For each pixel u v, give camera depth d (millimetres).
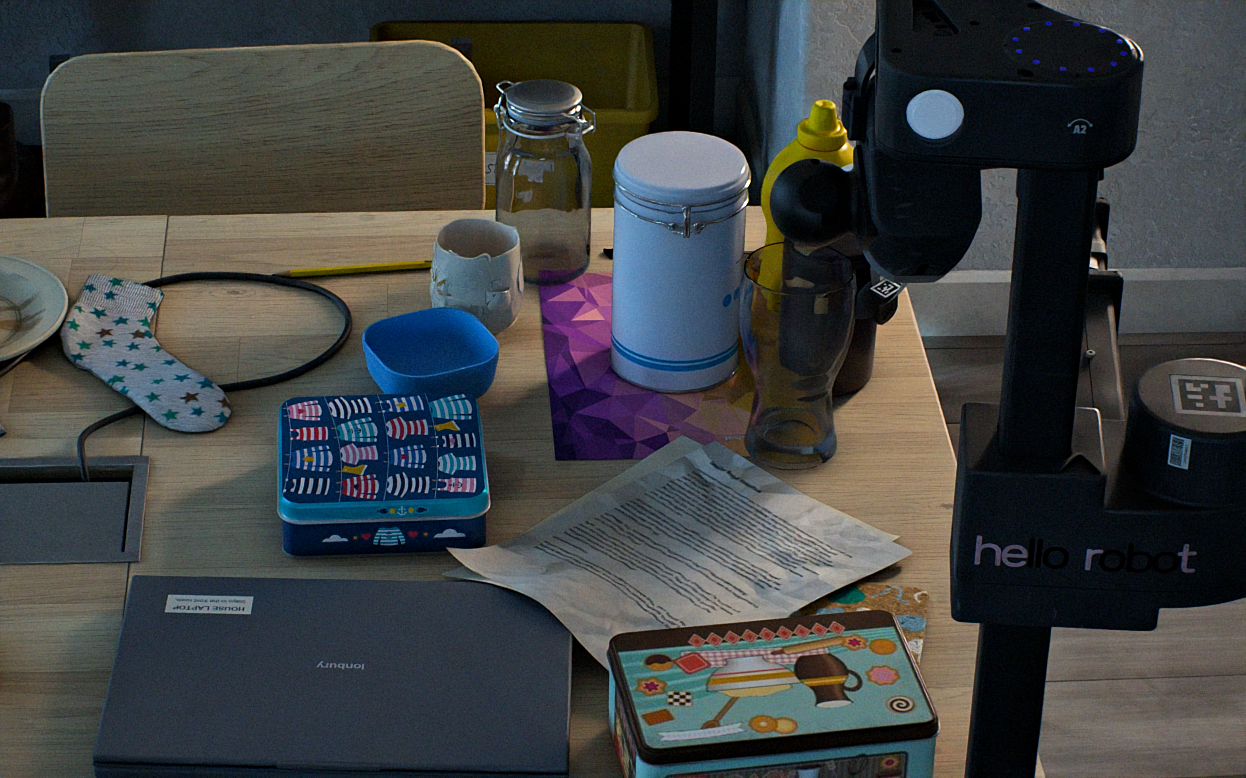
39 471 2514
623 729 2170
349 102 3040
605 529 2445
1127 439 1730
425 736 2187
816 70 4000
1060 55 1600
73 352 2642
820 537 2442
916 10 1659
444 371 2633
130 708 2206
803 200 1776
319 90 3032
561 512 2466
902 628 2338
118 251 2808
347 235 2839
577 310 2731
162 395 2579
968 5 1654
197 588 2331
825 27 3971
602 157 4300
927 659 2313
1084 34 1623
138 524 2440
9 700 2248
